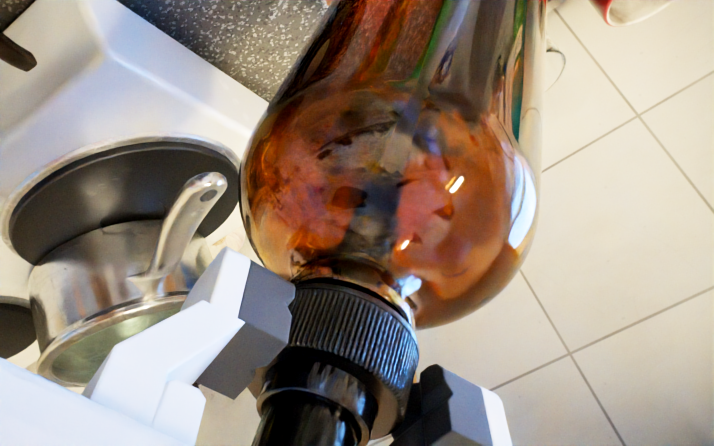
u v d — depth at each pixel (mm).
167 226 384
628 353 505
